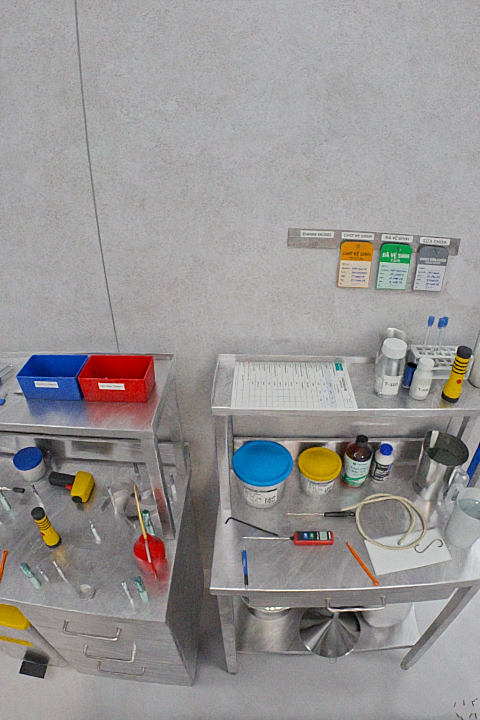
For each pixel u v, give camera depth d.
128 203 0.960
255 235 1.003
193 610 1.425
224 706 1.414
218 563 1.062
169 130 0.865
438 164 0.886
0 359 1.112
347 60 0.770
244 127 0.861
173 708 1.397
